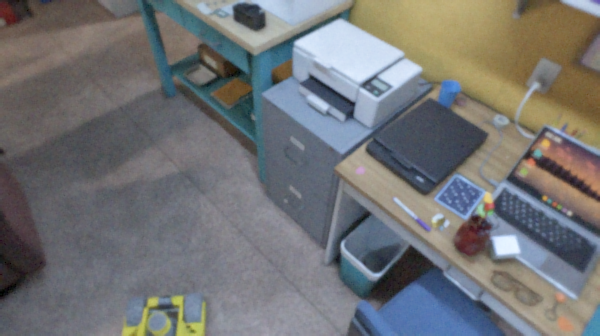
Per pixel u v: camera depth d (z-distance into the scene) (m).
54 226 1.925
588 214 1.092
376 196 1.199
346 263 1.615
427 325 1.214
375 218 1.701
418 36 1.553
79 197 2.041
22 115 2.423
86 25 3.105
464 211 1.166
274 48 1.540
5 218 1.382
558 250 1.078
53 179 2.111
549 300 1.001
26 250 1.513
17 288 1.717
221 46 1.619
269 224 1.974
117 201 2.033
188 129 2.387
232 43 1.539
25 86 2.603
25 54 2.835
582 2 0.895
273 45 1.483
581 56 1.150
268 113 1.580
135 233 1.916
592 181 1.061
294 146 1.568
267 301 1.721
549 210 1.160
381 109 1.375
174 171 2.174
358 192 1.286
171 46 2.948
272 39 1.459
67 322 1.632
